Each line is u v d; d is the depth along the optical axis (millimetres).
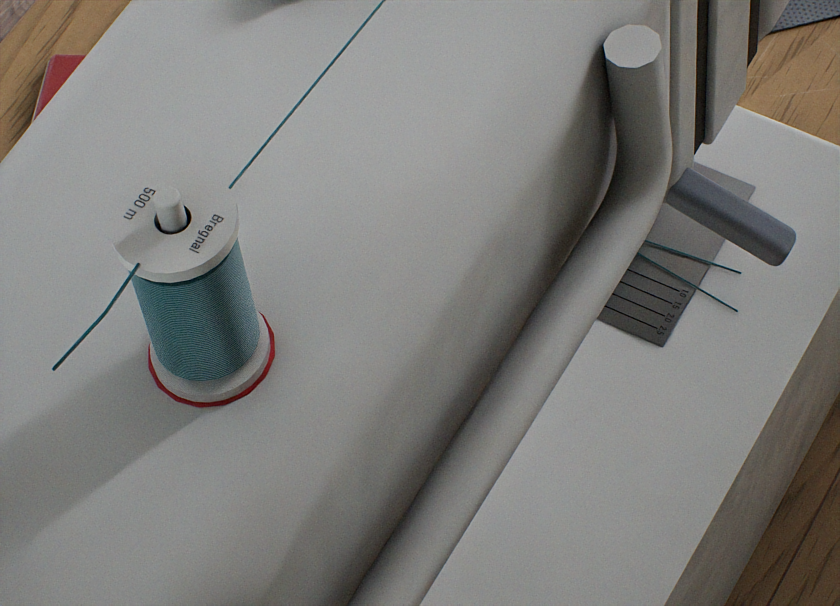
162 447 438
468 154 472
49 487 435
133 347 451
